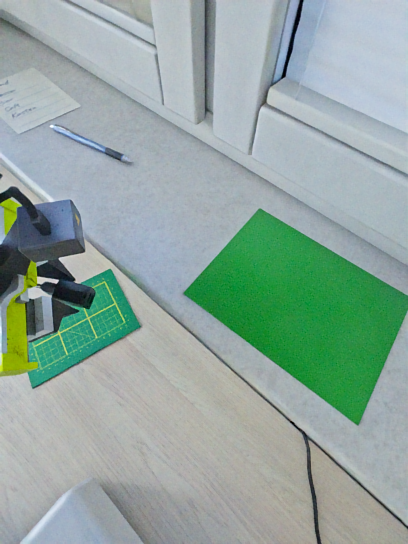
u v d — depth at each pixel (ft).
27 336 0.808
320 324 0.848
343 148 0.763
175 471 1.142
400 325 0.855
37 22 1.365
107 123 1.291
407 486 0.668
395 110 0.695
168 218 1.034
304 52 0.747
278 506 1.100
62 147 1.201
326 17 0.664
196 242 0.986
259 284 0.907
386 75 0.660
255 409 1.262
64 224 0.670
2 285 0.752
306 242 0.995
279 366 0.788
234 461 1.165
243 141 0.984
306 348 0.811
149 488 1.113
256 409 1.262
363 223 0.881
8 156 1.162
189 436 1.203
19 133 1.230
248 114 0.890
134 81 1.167
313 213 1.070
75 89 1.410
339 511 1.100
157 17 0.875
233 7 0.702
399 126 0.716
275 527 1.070
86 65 1.455
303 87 0.803
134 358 1.353
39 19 1.335
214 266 0.934
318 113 0.753
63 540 0.847
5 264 0.711
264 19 0.673
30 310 0.843
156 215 1.039
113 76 1.359
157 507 1.086
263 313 0.859
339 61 0.705
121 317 1.441
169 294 0.886
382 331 0.844
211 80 0.980
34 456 1.152
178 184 1.119
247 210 1.065
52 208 0.684
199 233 1.005
